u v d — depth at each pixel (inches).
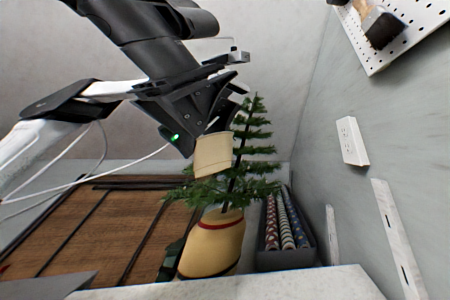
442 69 6.16
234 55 9.23
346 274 7.92
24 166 9.82
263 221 20.79
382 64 8.72
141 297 6.53
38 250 25.81
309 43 26.81
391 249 6.82
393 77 8.74
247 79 29.49
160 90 5.20
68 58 24.83
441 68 6.20
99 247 26.99
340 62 16.90
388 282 7.18
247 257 14.02
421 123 6.70
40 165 35.11
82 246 26.81
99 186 32.46
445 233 5.28
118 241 27.84
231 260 11.14
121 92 12.76
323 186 16.63
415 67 7.40
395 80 8.55
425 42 7.07
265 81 30.04
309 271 8.07
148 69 5.90
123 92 12.77
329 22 23.63
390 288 7.04
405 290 5.95
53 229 27.85
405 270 6.07
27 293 9.50
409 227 6.57
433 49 6.64
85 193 32.35
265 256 12.78
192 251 10.79
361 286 7.23
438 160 5.83
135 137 34.84
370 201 9.14
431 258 5.59
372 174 9.30
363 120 11.03
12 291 9.61
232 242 11.59
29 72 25.47
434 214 5.70
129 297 6.52
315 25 25.31
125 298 6.47
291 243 14.02
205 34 8.28
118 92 12.76
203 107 6.92
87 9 4.73
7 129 30.92
